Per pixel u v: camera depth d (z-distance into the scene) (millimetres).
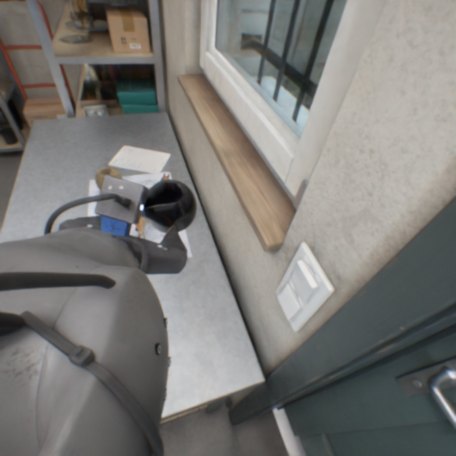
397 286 218
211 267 759
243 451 1133
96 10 1654
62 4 1942
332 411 833
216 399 548
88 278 102
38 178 928
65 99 1186
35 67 2173
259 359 661
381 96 216
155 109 1477
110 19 1071
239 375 579
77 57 1087
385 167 225
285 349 496
